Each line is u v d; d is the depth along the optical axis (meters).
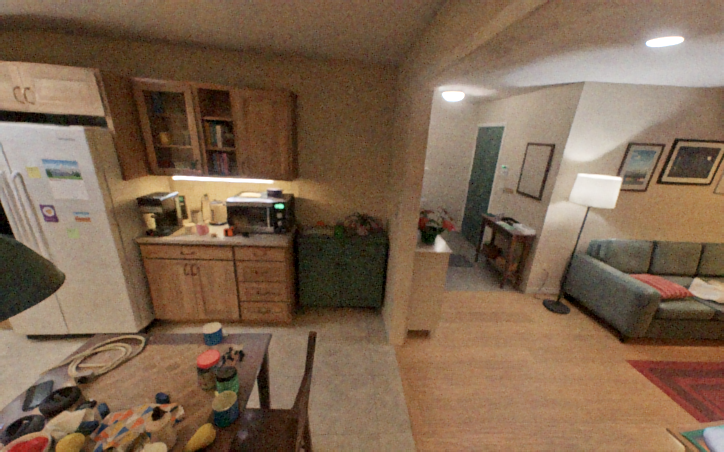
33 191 2.000
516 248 3.831
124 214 2.236
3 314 0.573
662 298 2.708
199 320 2.727
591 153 3.064
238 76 2.526
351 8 1.459
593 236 3.408
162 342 1.466
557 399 2.155
